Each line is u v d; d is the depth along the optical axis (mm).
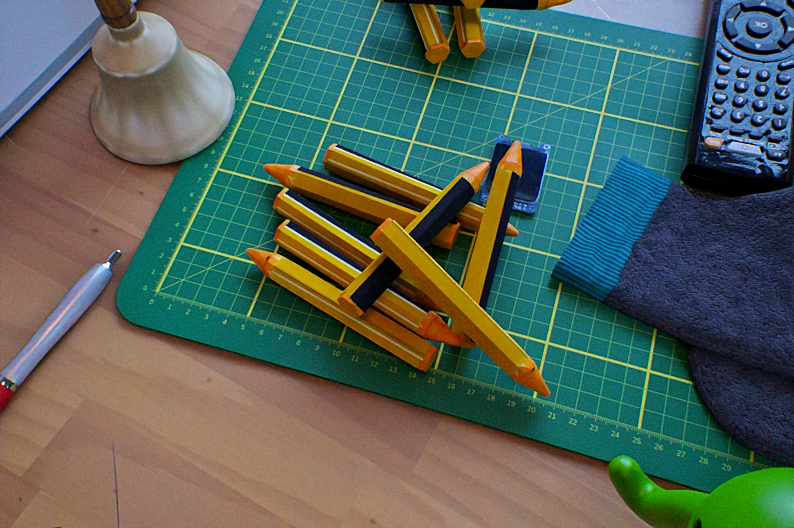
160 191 472
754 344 406
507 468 398
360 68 509
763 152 453
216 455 402
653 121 489
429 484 395
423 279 399
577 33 521
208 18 532
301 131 488
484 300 417
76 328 433
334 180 455
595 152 479
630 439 402
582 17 527
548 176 472
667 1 536
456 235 447
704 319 415
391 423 408
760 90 470
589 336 426
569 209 462
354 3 534
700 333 412
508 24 525
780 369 403
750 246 432
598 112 492
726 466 396
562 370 418
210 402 414
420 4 514
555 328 428
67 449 404
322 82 504
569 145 482
